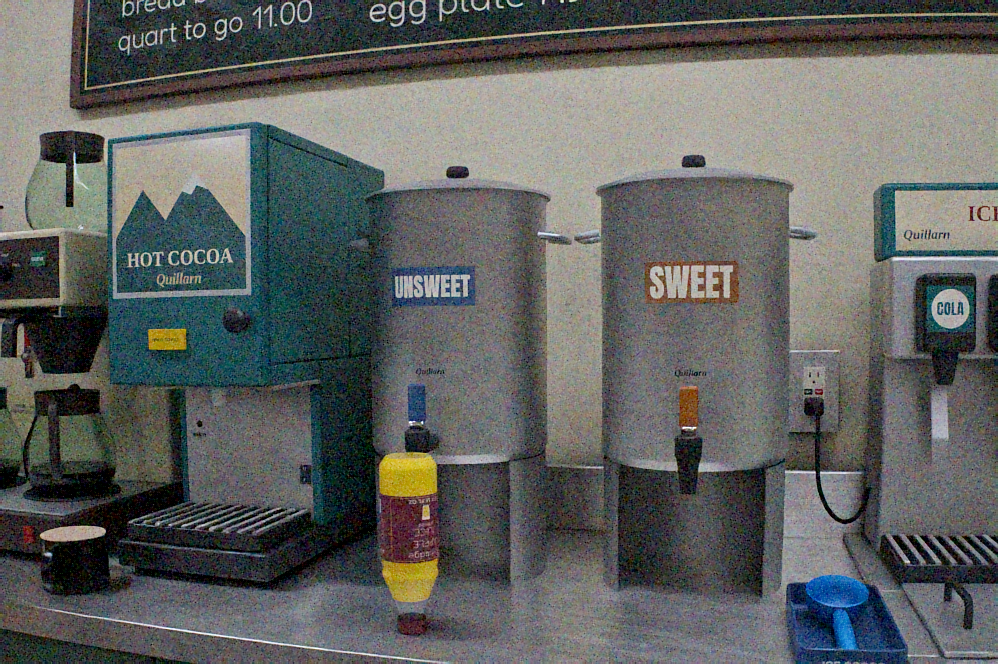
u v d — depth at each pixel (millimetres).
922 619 940
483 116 1532
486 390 1146
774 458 1094
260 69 1609
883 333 1210
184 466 1366
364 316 1457
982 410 1188
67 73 1756
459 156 1546
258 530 1167
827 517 1386
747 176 1041
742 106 1419
